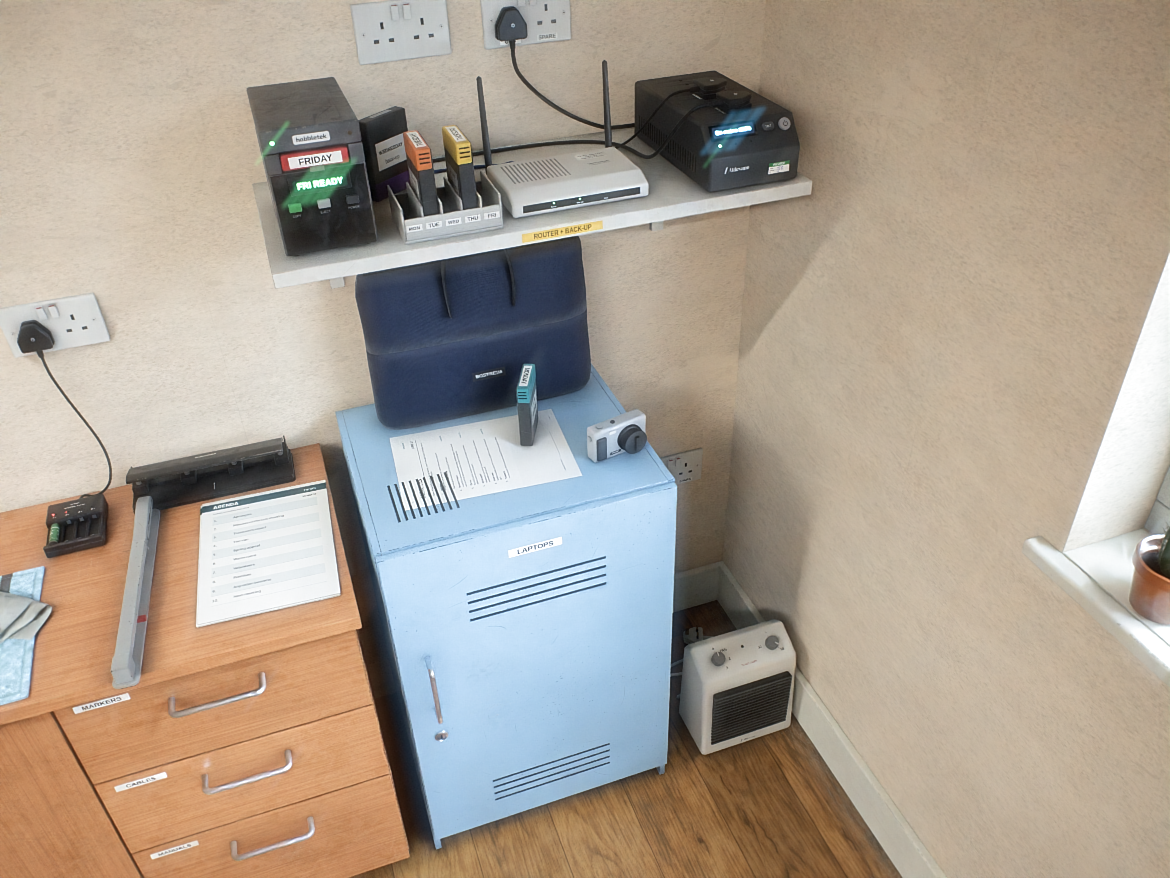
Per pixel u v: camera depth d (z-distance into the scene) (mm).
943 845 1701
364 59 1465
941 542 1505
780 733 2115
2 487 1659
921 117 1328
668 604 1720
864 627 1796
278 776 1581
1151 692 1164
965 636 1500
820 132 1570
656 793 2004
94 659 1377
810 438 1831
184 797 1535
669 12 1593
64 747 1396
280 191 1216
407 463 1633
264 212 1413
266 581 1491
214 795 1555
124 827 1527
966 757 1571
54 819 1467
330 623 1419
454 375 1674
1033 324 1214
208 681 1419
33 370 1566
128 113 1407
